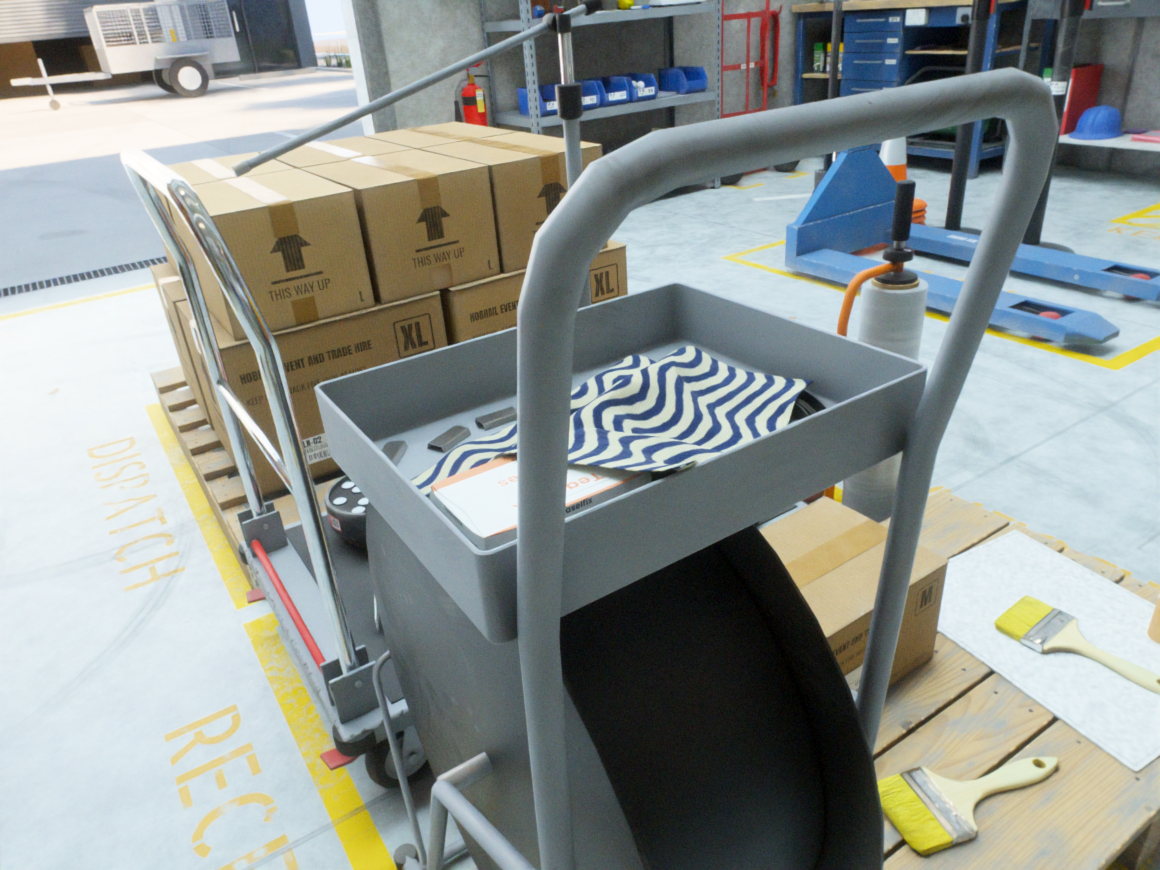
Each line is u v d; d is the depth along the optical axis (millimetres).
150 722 1411
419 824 1195
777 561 643
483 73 4271
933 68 4633
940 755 1089
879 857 650
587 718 598
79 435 2456
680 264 3541
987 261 466
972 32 3198
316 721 1385
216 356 1340
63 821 1245
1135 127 4336
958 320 492
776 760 651
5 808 1274
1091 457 1937
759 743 645
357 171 1899
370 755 1196
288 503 1783
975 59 3226
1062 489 1829
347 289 1765
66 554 1892
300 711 1408
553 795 470
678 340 775
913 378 545
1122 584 1358
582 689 606
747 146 305
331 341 1777
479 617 429
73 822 1242
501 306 1972
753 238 3819
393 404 641
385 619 989
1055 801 1017
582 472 472
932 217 3913
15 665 1566
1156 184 4154
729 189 4776
